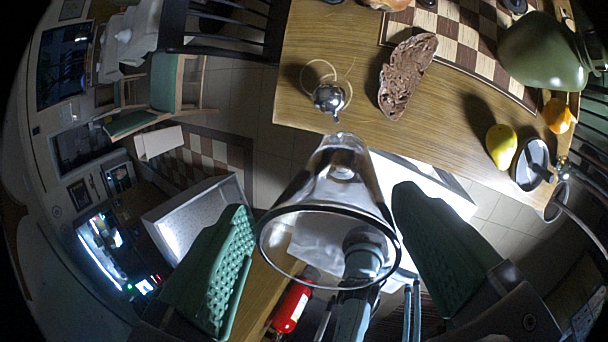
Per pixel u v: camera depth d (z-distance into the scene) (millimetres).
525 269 811
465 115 241
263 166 1382
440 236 51
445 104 250
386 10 207
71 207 1355
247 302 775
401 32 226
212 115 1377
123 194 1897
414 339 256
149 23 389
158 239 872
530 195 215
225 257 67
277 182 1393
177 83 855
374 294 315
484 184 266
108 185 2152
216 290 54
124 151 2799
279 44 561
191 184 1905
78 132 2278
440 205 64
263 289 872
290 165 1292
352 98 307
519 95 170
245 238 91
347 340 225
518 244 813
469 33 173
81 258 1440
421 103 267
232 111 1288
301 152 1222
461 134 256
